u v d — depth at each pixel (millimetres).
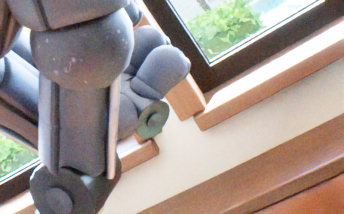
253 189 575
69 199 66
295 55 664
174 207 671
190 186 715
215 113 667
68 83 62
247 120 679
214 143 698
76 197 66
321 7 721
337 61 631
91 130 66
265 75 662
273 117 665
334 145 552
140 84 100
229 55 777
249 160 668
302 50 666
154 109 98
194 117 683
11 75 73
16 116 76
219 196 615
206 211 596
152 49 110
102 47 59
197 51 796
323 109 640
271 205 550
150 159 736
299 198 534
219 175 683
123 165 723
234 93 673
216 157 698
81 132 66
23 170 946
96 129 67
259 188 567
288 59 667
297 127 654
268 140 669
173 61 98
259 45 758
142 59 111
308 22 729
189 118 710
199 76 797
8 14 62
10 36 65
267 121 669
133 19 120
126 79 110
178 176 721
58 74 61
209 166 702
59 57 60
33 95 76
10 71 73
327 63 610
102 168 68
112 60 60
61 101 64
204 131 703
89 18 57
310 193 531
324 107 640
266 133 670
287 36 742
